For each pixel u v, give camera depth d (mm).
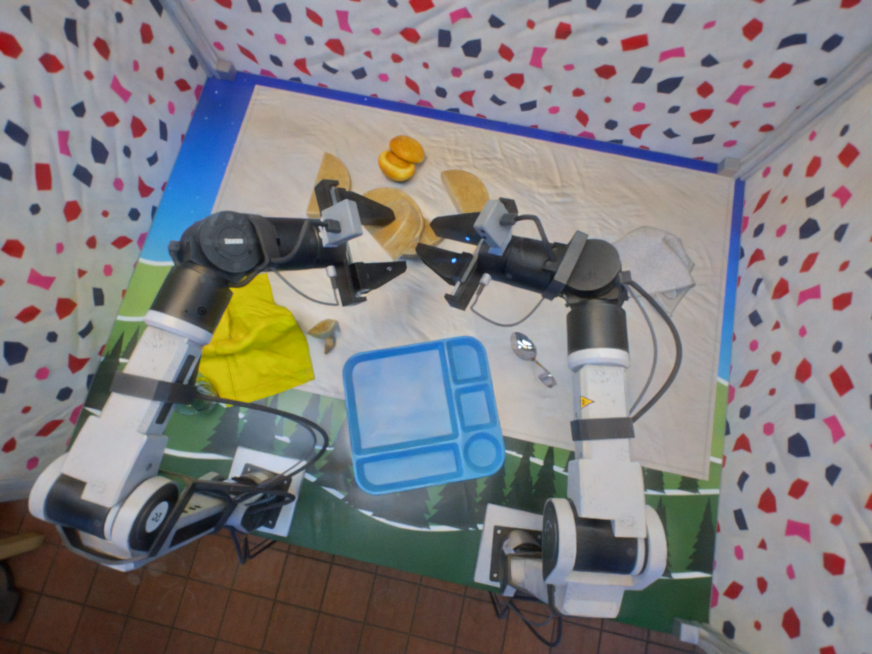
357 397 820
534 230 892
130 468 365
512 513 773
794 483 635
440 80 868
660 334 848
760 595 652
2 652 1482
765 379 736
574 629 1500
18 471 716
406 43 801
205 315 403
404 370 830
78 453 366
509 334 848
